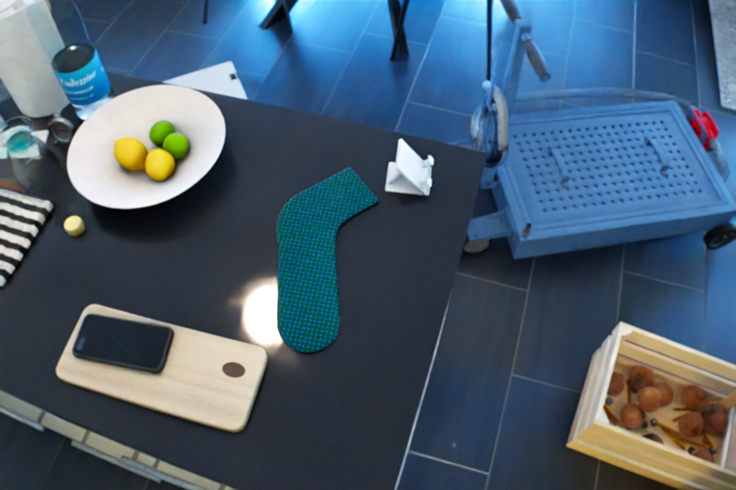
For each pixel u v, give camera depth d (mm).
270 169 1067
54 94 1131
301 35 2657
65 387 843
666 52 2608
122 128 1093
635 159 2014
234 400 818
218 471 780
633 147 2046
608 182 1957
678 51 2615
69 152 1025
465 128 2332
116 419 818
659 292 1925
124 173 1052
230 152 1091
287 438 806
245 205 1024
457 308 1906
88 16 2796
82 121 1145
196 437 806
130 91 1106
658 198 1920
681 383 1691
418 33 2657
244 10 2773
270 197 1033
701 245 2025
